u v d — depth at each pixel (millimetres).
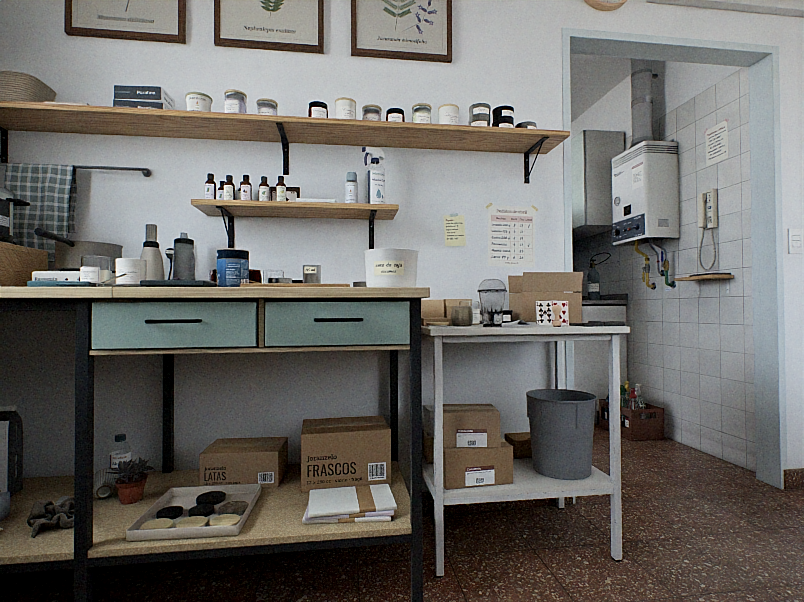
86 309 1118
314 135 1707
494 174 1898
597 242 3670
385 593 1316
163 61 1723
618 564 1458
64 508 1264
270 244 1766
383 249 1226
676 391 2804
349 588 1341
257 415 1747
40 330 1647
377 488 1403
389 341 1212
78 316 1116
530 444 1732
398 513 1308
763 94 2134
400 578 1389
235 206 1582
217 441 1631
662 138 2919
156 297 1114
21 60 1655
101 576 1408
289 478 1586
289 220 1777
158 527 1193
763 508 1859
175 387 1707
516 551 1540
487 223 1889
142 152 1707
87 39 1687
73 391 1658
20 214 1596
